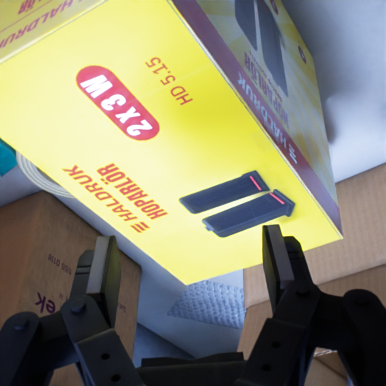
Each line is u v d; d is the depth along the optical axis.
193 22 0.257
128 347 0.712
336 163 0.618
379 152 0.602
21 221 0.651
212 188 0.340
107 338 0.167
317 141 0.405
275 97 0.341
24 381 0.186
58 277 0.636
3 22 0.299
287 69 0.397
